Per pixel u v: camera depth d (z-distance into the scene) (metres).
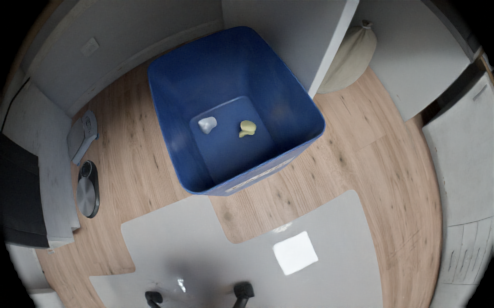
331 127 0.615
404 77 0.509
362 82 0.667
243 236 0.537
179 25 0.606
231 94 0.599
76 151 0.528
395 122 0.629
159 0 0.414
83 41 0.330
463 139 0.287
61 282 0.374
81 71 0.466
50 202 0.342
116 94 0.652
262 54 0.374
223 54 0.418
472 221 0.186
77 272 0.446
